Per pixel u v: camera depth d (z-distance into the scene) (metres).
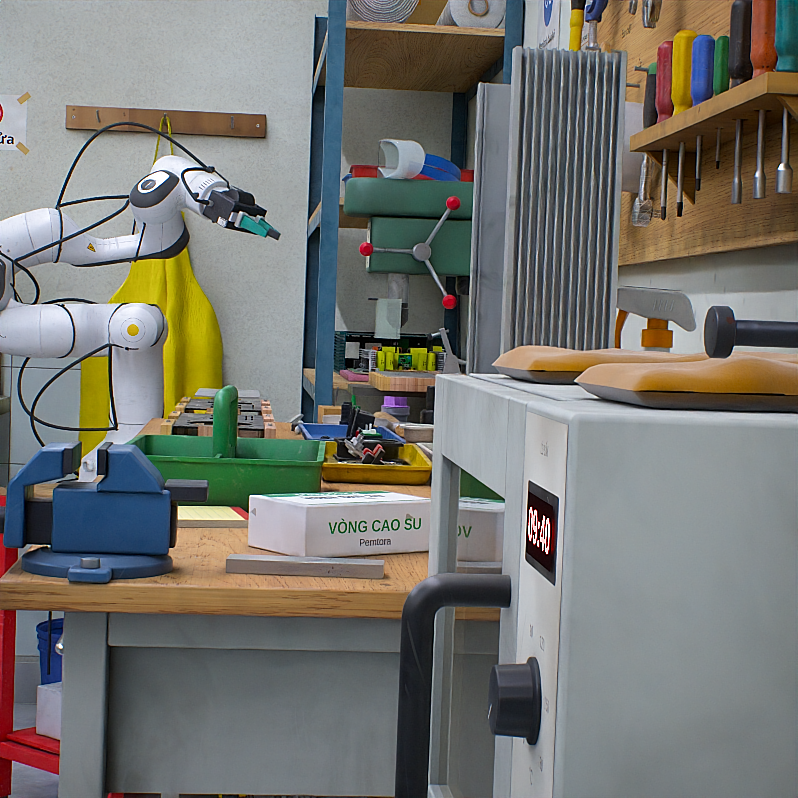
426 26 3.527
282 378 4.483
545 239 1.523
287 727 1.218
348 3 3.564
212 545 1.337
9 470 4.433
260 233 3.441
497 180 1.758
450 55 3.822
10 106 4.390
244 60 4.436
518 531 0.703
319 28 4.396
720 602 0.604
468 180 3.628
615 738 0.603
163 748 1.211
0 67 4.385
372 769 1.224
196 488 1.180
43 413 4.434
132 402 3.495
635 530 0.600
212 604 1.140
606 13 2.563
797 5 1.521
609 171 1.524
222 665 1.212
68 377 4.435
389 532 1.322
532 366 0.884
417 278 4.500
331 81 3.514
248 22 4.432
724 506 0.602
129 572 1.154
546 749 0.622
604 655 0.601
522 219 1.520
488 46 3.679
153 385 3.506
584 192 1.534
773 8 1.595
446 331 3.228
